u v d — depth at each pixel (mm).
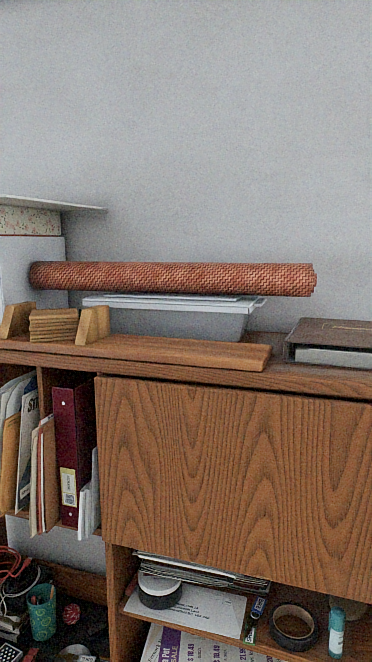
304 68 916
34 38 1092
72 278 983
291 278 857
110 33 1030
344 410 658
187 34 976
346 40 883
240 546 759
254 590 932
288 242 994
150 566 906
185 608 902
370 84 885
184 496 775
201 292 924
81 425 845
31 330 838
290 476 705
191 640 972
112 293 991
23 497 934
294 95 932
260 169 983
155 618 880
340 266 969
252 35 935
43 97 1115
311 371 713
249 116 969
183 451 758
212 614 888
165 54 1000
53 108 1112
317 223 967
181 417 747
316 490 696
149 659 931
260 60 940
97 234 1141
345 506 686
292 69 924
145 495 801
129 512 820
